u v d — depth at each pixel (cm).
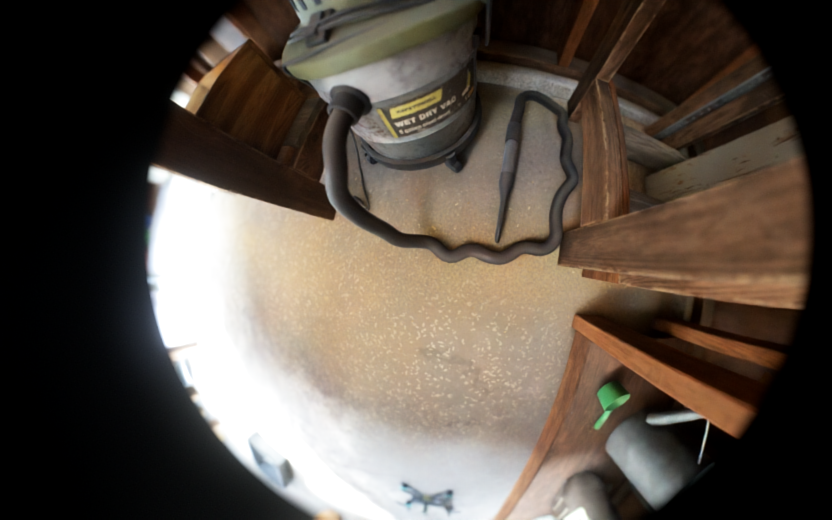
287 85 23.4
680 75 32.5
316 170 35.9
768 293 5.6
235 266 42.7
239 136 17.4
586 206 35.2
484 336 42.0
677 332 32.0
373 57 14.2
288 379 37.3
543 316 42.7
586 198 35.6
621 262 22.5
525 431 37.2
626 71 42.0
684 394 10.4
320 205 39.7
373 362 40.3
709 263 9.9
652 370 16.6
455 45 19.0
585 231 34.1
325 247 44.7
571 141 46.4
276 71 19.3
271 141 24.9
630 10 16.3
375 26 11.9
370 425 36.5
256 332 39.3
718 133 34.3
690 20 15.7
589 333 34.2
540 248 41.9
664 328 36.7
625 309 42.8
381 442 35.4
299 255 44.2
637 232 20.4
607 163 29.5
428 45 16.6
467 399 39.1
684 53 25.3
